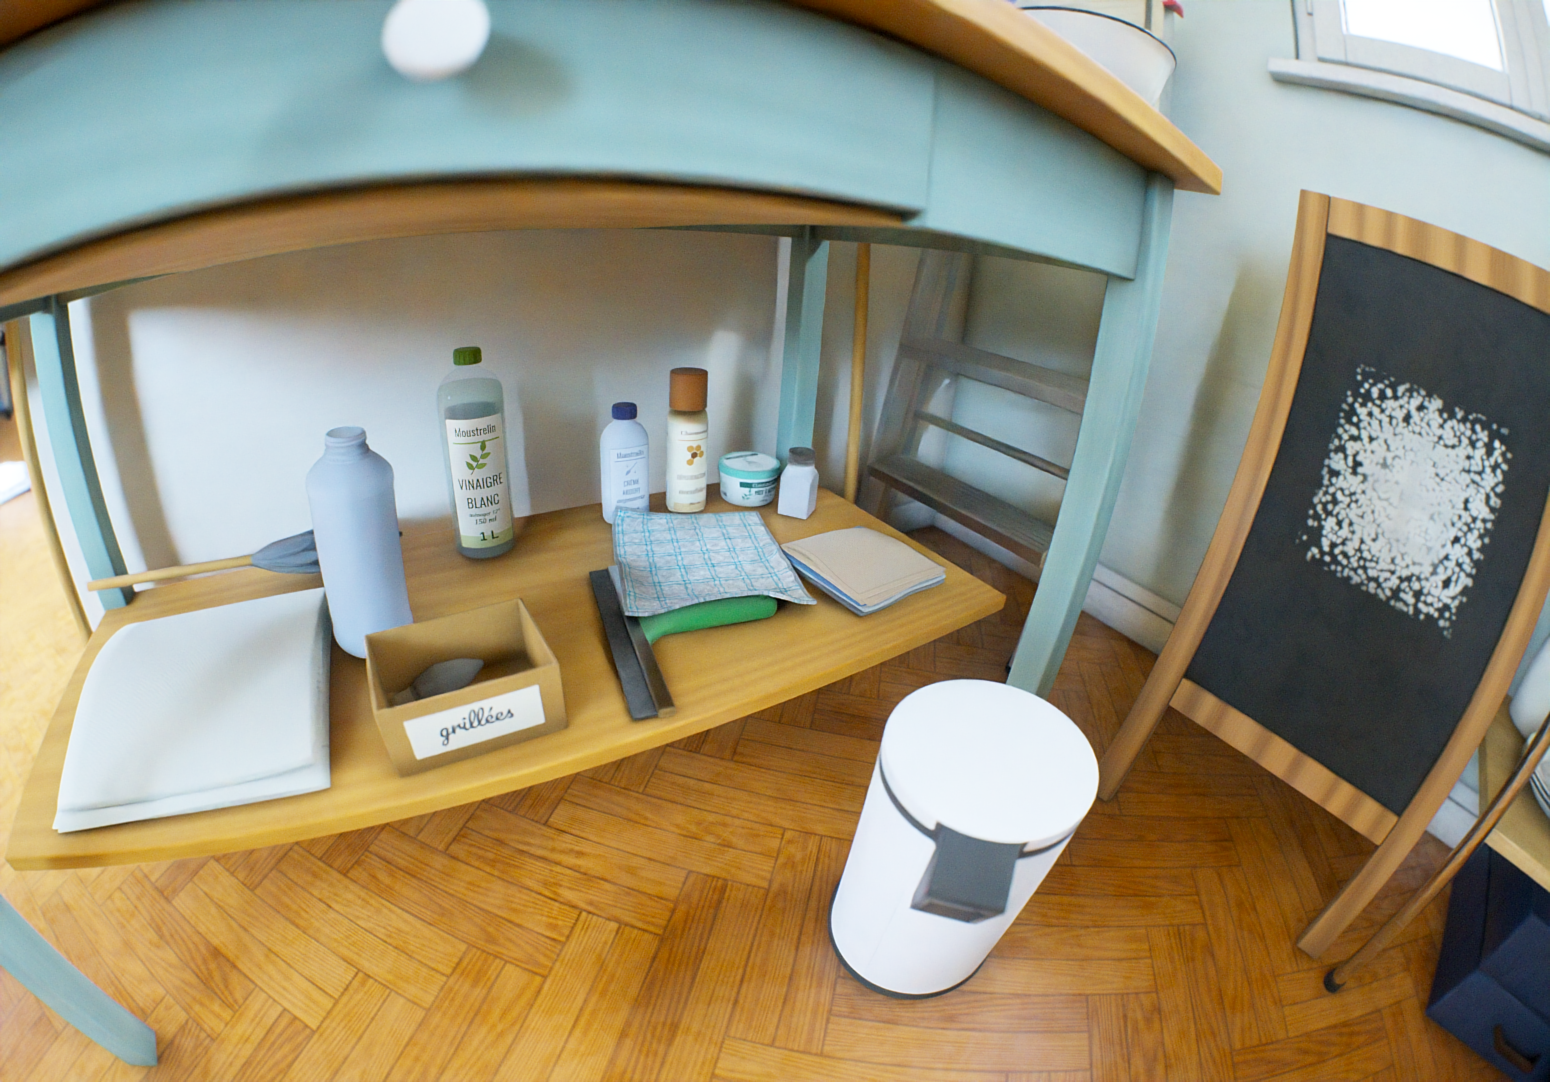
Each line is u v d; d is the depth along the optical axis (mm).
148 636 437
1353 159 483
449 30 140
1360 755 394
